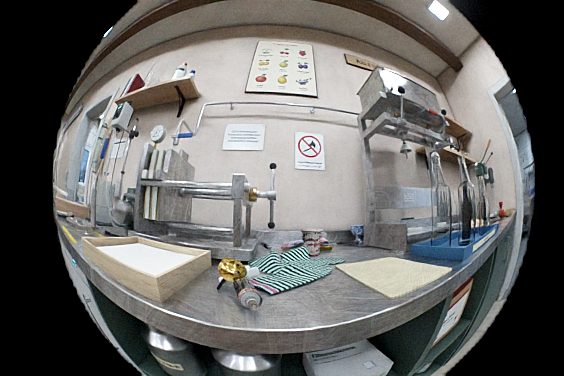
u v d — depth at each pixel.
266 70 0.973
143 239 0.312
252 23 1.087
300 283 0.264
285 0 0.830
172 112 0.852
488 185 0.860
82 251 0.097
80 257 0.077
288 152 0.900
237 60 0.983
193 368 0.196
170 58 0.930
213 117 0.881
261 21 1.075
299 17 1.043
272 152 0.889
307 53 1.057
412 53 1.187
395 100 0.599
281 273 0.318
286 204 0.852
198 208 0.787
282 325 0.137
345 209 0.887
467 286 0.302
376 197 0.705
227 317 0.140
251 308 0.156
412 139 0.681
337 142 0.951
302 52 1.053
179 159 0.483
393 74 0.600
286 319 0.151
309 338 0.129
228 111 0.899
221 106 0.900
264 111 0.927
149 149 0.405
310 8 0.923
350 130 0.979
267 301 0.197
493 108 0.603
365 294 0.204
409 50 1.162
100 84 0.760
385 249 0.534
